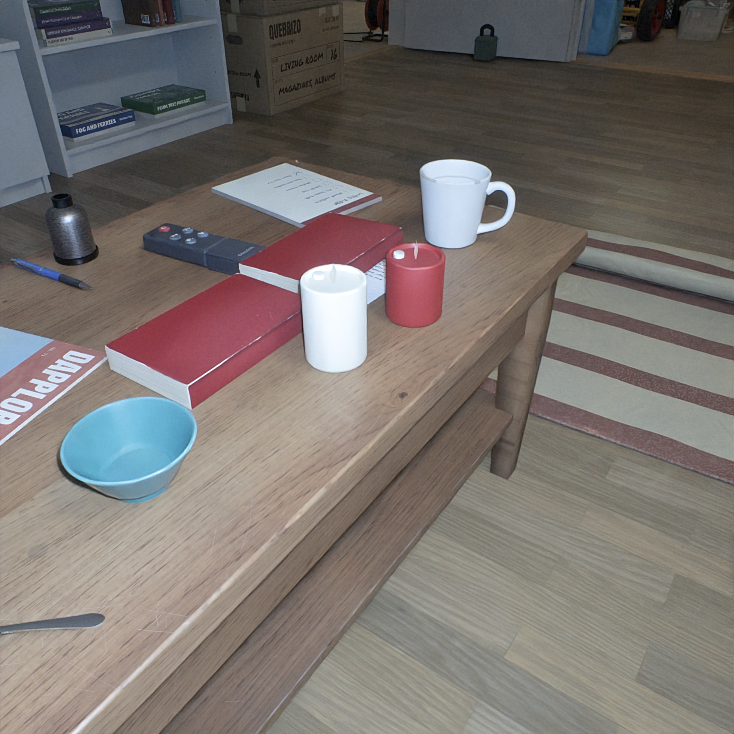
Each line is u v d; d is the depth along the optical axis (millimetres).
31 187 2136
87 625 407
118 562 450
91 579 438
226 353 606
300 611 750
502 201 2113
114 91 2636
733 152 2507
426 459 950
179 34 2736
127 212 2042
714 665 846
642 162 2415
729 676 834
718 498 1078
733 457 1142
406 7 4006
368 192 981
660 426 1206
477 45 3815
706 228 1942
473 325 695
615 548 997
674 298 1597
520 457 1157
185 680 505
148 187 2215
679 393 1294
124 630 408
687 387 1310
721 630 886
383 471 686
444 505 893
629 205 2085
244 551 457
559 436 1201
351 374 624
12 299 740
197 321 652
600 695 814
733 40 4390
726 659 852
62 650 397
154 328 641
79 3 2184
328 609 752
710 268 1632
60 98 2465
